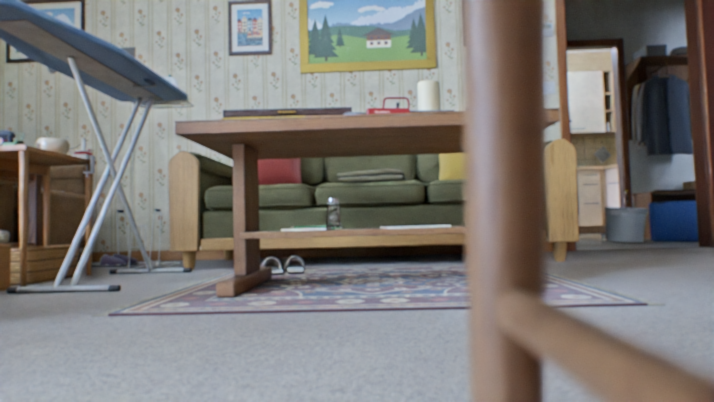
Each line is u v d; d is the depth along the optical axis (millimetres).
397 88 3369
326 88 3388
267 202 2502
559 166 2450
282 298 1425
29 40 1673
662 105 4902
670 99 4859
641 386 97
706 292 1375
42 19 1527
